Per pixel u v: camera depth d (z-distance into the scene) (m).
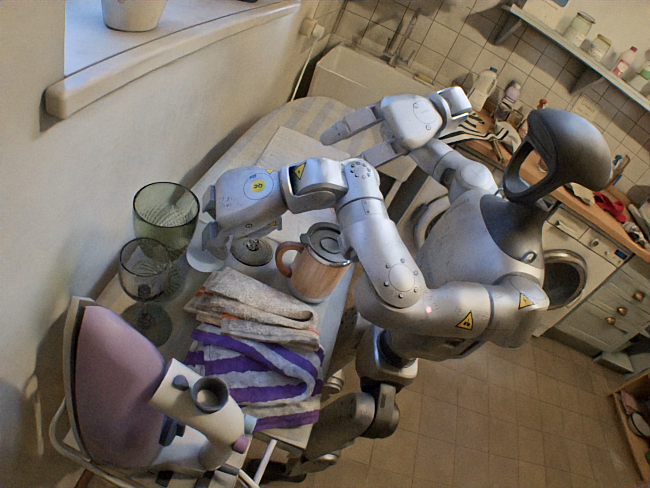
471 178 0.615
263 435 0.460
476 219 0.536
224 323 0.488
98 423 0.251
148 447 0.288
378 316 0.385
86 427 0.256
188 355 0.477
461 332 0.397
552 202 1.575
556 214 1.604
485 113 1.879
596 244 1.608
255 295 0.538
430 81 1.863
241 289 0.538
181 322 0.518
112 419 0.247
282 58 1.208
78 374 0.227
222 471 0.382
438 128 0.526
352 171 0.439
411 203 1.765
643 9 1.384
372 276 0.384
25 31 0.253
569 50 1.427
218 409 0.240
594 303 1.861
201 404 0.238
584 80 1.612
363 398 0.724
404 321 0.382
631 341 2.032
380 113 0.514
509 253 0.477
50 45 0.288
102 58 0.379
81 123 0.400
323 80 1.502
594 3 1.427
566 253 1.691
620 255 1.621
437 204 1.713
